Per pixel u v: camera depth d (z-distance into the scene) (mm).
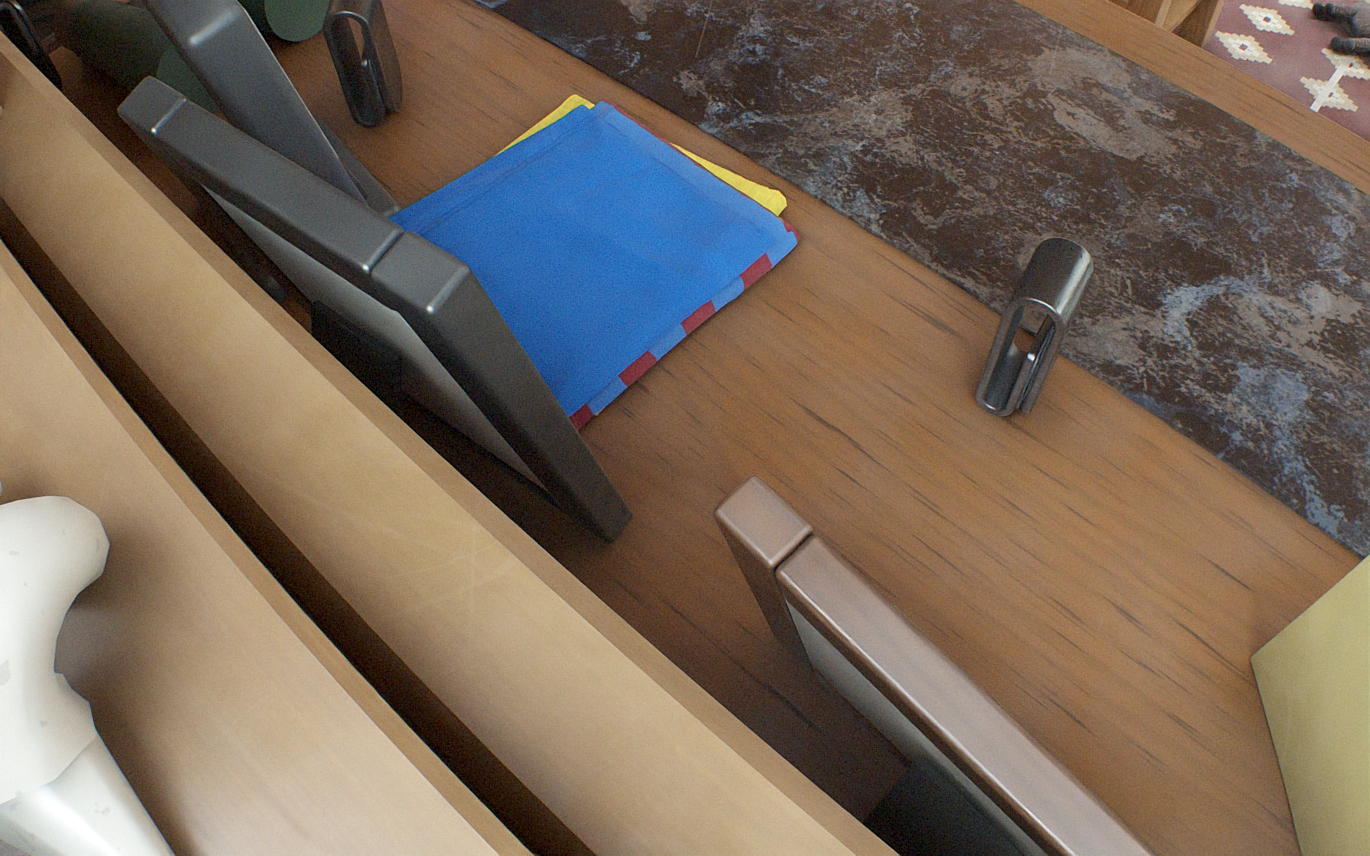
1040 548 356
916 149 461
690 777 152
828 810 151
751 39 508
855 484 373
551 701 159
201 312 204
